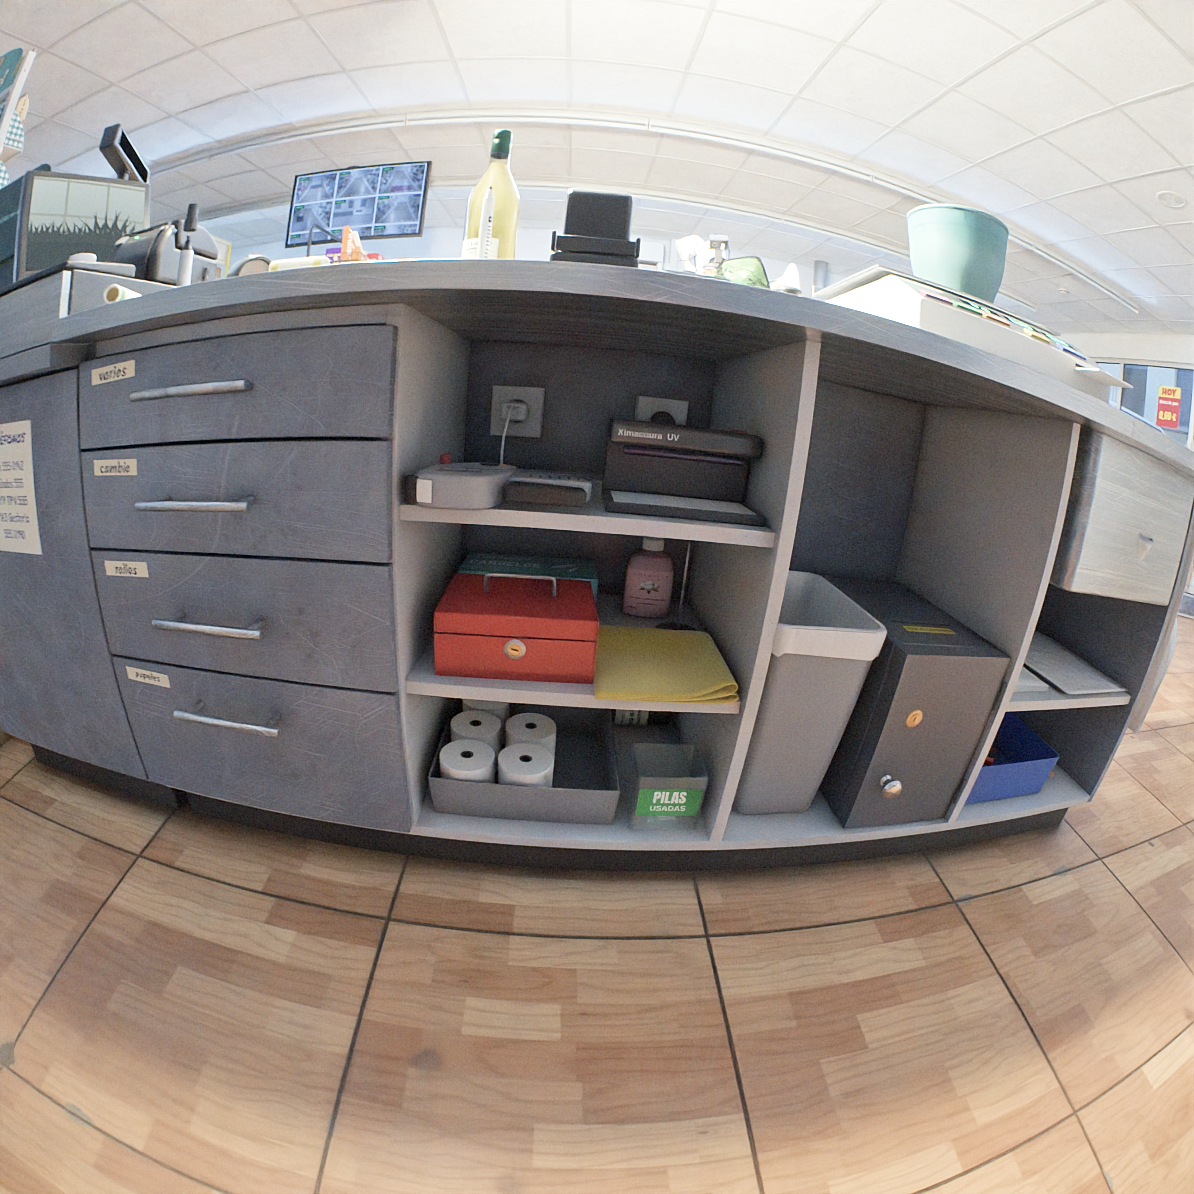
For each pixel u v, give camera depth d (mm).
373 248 4965
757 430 685
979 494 773
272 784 682
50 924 454
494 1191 328
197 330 493
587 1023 549
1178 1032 311
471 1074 465
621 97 2297
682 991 600
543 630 676
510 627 672
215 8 1008
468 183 3665
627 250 452
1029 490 651
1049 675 791
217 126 2099
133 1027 382
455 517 599
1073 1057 374
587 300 473
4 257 591
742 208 3779
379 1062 457
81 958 434
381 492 552
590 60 1915
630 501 637
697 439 639
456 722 853
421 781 769
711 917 724
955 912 691
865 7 1109
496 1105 431
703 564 937
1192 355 2647
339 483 546
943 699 697
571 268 436
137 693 631
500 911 712
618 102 2360
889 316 552
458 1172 344
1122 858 721
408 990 563
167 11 884
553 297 468
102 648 606
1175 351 2852
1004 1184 243
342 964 579
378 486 549
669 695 675
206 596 584
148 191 687
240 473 536
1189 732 1165
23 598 574
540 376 900
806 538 1009
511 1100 439
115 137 544
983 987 540
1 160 617
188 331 492
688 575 1030
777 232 4277
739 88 2025
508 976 608
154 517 547
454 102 2364
